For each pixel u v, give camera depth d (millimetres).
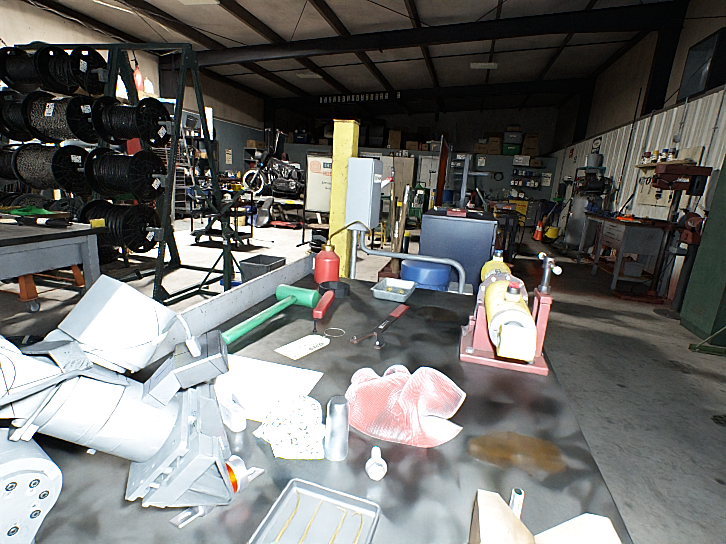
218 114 10754
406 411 583
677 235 4802
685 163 4718
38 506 289
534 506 456
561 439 582
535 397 694
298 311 1034
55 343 304
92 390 317
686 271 4041
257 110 12596
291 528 402
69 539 376
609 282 5523
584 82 10364
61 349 293
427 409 588
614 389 2498
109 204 3408
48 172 3383
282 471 481
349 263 1639
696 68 4956
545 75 10799
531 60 9363
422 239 2462
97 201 3395
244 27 7323
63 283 3626
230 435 538
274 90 12212
